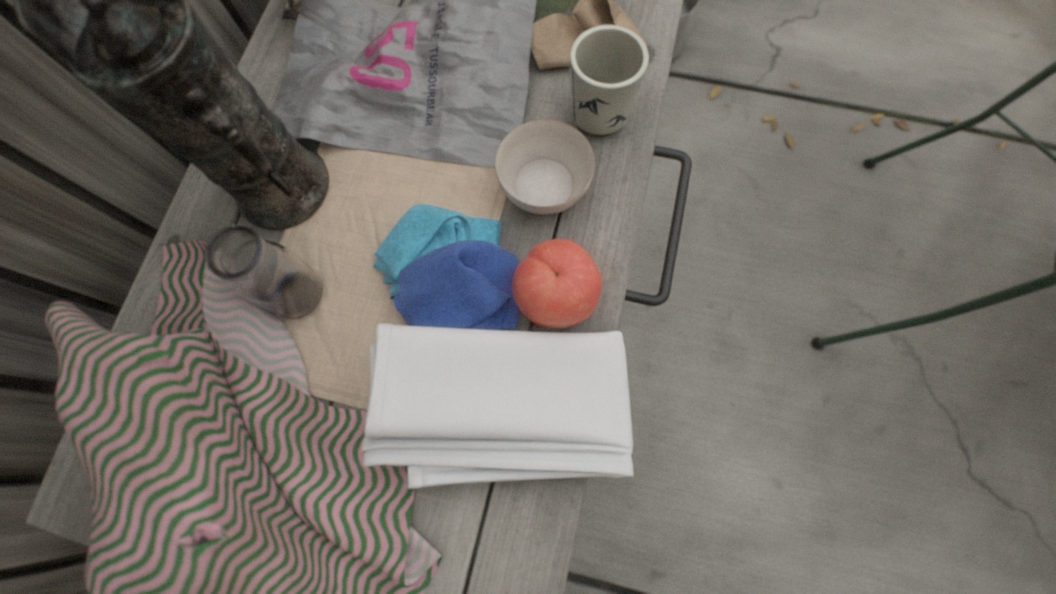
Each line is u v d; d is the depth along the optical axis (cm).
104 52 33.9
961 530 94.0
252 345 48.0
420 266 48.7
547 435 43.7
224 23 71.5
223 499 36.6
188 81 36.8
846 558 93.6
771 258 110.9
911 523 94.8
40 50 49.0
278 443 44.6
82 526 47.5
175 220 56.5
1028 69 122.2
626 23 57.9
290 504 44.1
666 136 120.5
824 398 102.0
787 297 108.2
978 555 92.6
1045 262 108.1
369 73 55.7
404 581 43.4
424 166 56.9
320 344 51.5
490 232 52.8
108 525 34.0
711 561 94.4
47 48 33.8
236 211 56.5
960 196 113.3
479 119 56.5
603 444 45.1
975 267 108.4
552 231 54.3
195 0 65.8
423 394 43.2
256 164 41.2
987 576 91.5
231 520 36.4
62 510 48.0
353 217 55.4
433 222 50.5
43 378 56.9
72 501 48.2
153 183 65.8
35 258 53.3
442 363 44.4
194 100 37.5
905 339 104.7
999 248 109.4
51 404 58.5
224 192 57.2
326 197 56.3
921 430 99.4
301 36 61.1
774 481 97.9
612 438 44.8
